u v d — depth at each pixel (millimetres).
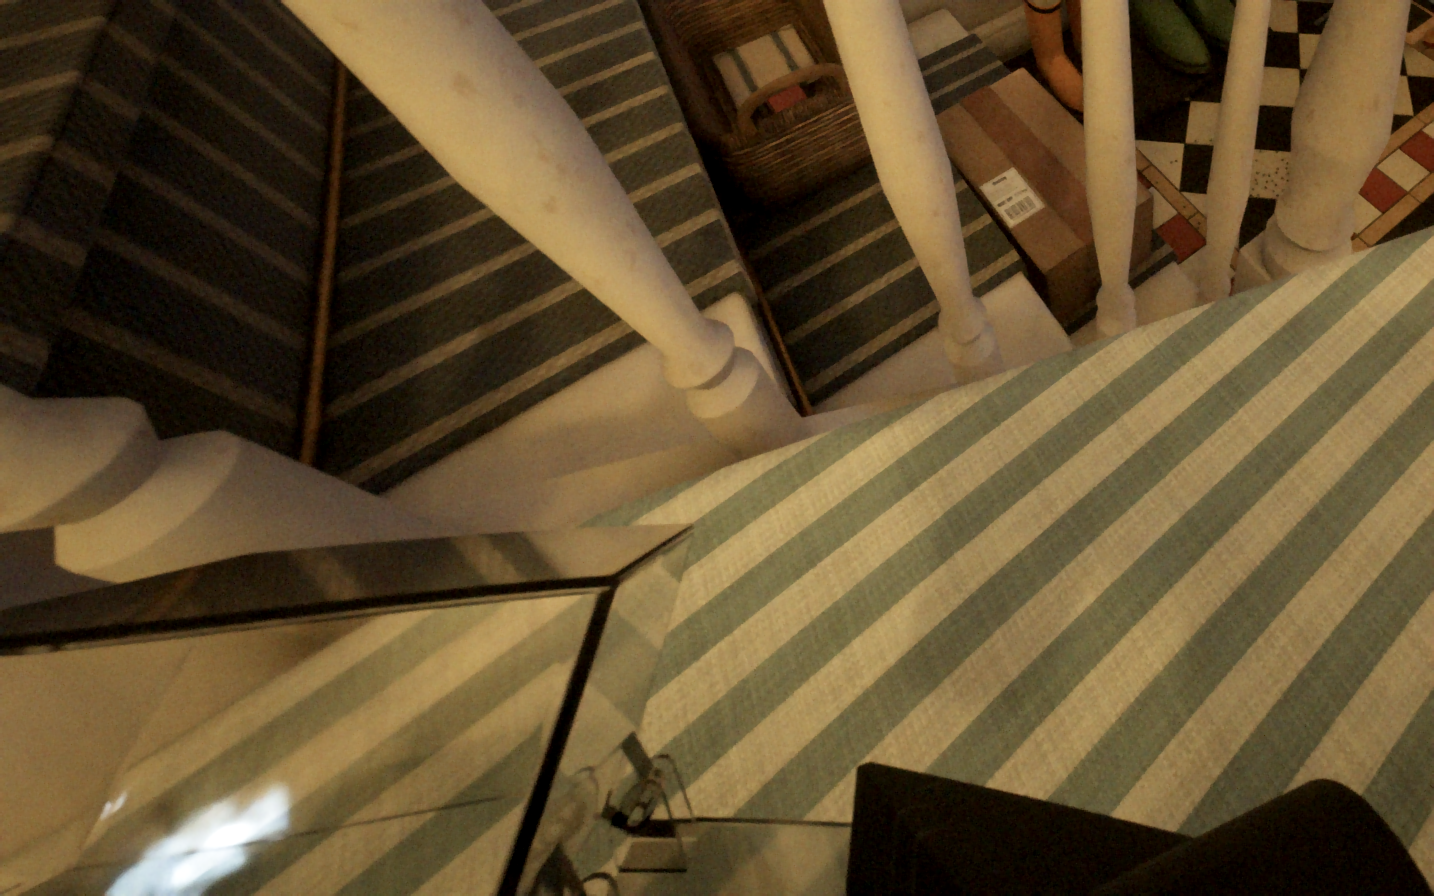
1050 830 69
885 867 78
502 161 214
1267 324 288
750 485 249
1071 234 906
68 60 441
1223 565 230
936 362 722
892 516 241
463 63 197
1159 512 241
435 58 192
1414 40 1553
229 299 483
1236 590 225
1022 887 61
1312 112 628
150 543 215
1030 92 1084
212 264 484
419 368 512
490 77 204
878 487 248
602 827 195
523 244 582
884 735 204
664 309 286
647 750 204
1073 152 1000
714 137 740
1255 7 451
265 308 505
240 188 537
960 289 407
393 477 464
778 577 230
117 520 211
